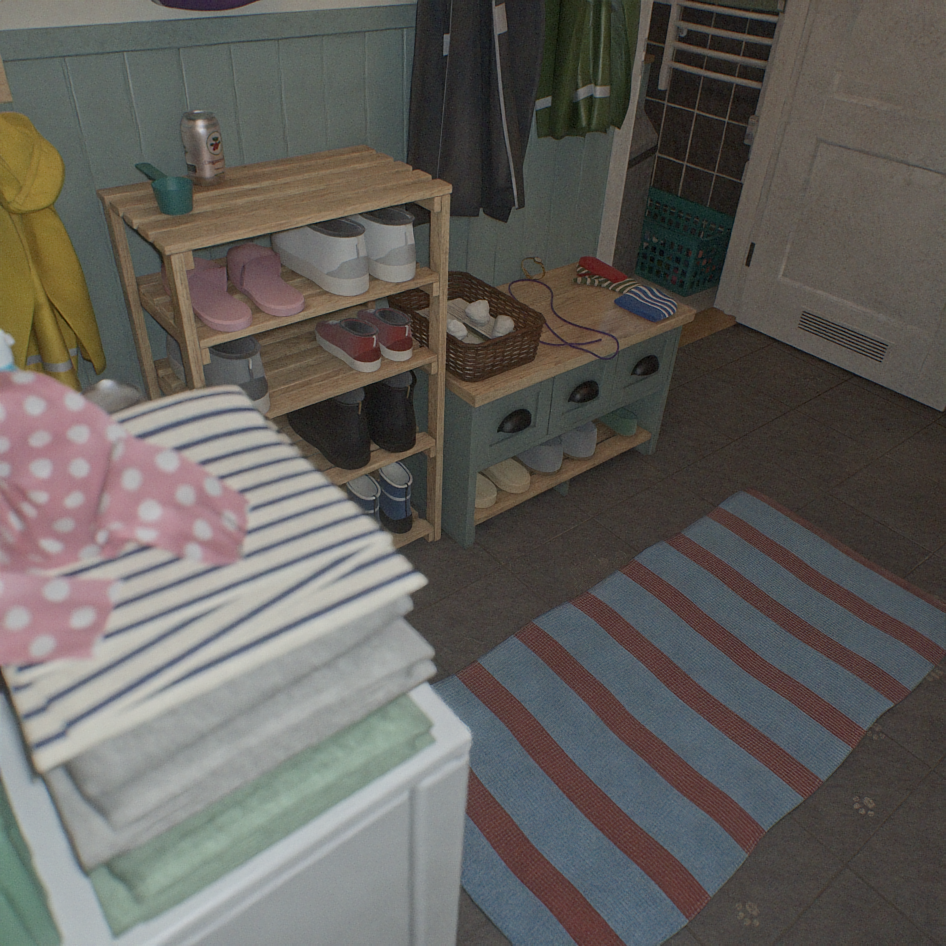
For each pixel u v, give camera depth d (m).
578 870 1.385
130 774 0.447
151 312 1.511
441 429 1.845
